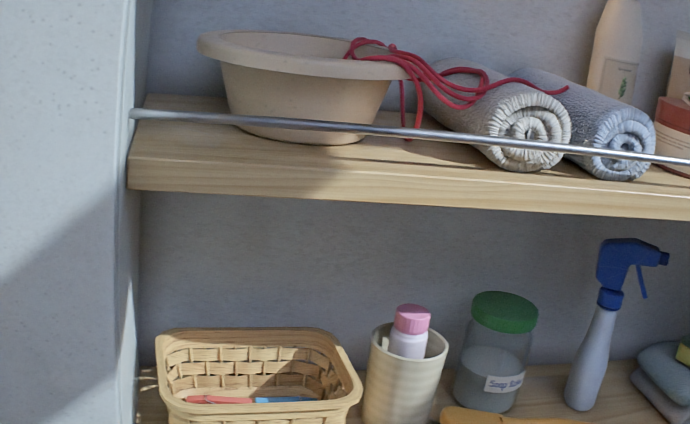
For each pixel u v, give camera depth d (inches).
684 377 32.59
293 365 31.23
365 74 21.12
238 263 31.67
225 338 30.01
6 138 16.18
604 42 29.24
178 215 30.31
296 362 31.24
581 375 32.50
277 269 32.17
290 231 31.66
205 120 19.71
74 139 16.61
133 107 21.16
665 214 24.06
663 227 36.15
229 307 32.34
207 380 30.18
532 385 35.05
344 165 21.36
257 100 22.32
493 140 21.77
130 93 19.39
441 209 32.85
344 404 26.07
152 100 26.70
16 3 15.11
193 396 29.41
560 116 23.10
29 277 17.54
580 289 36.26
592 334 32.32
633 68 29.73
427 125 28.60
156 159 19.64
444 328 35.20
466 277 34.43
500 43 30.63
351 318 33.87
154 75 28.03
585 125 24.12
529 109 22.91
